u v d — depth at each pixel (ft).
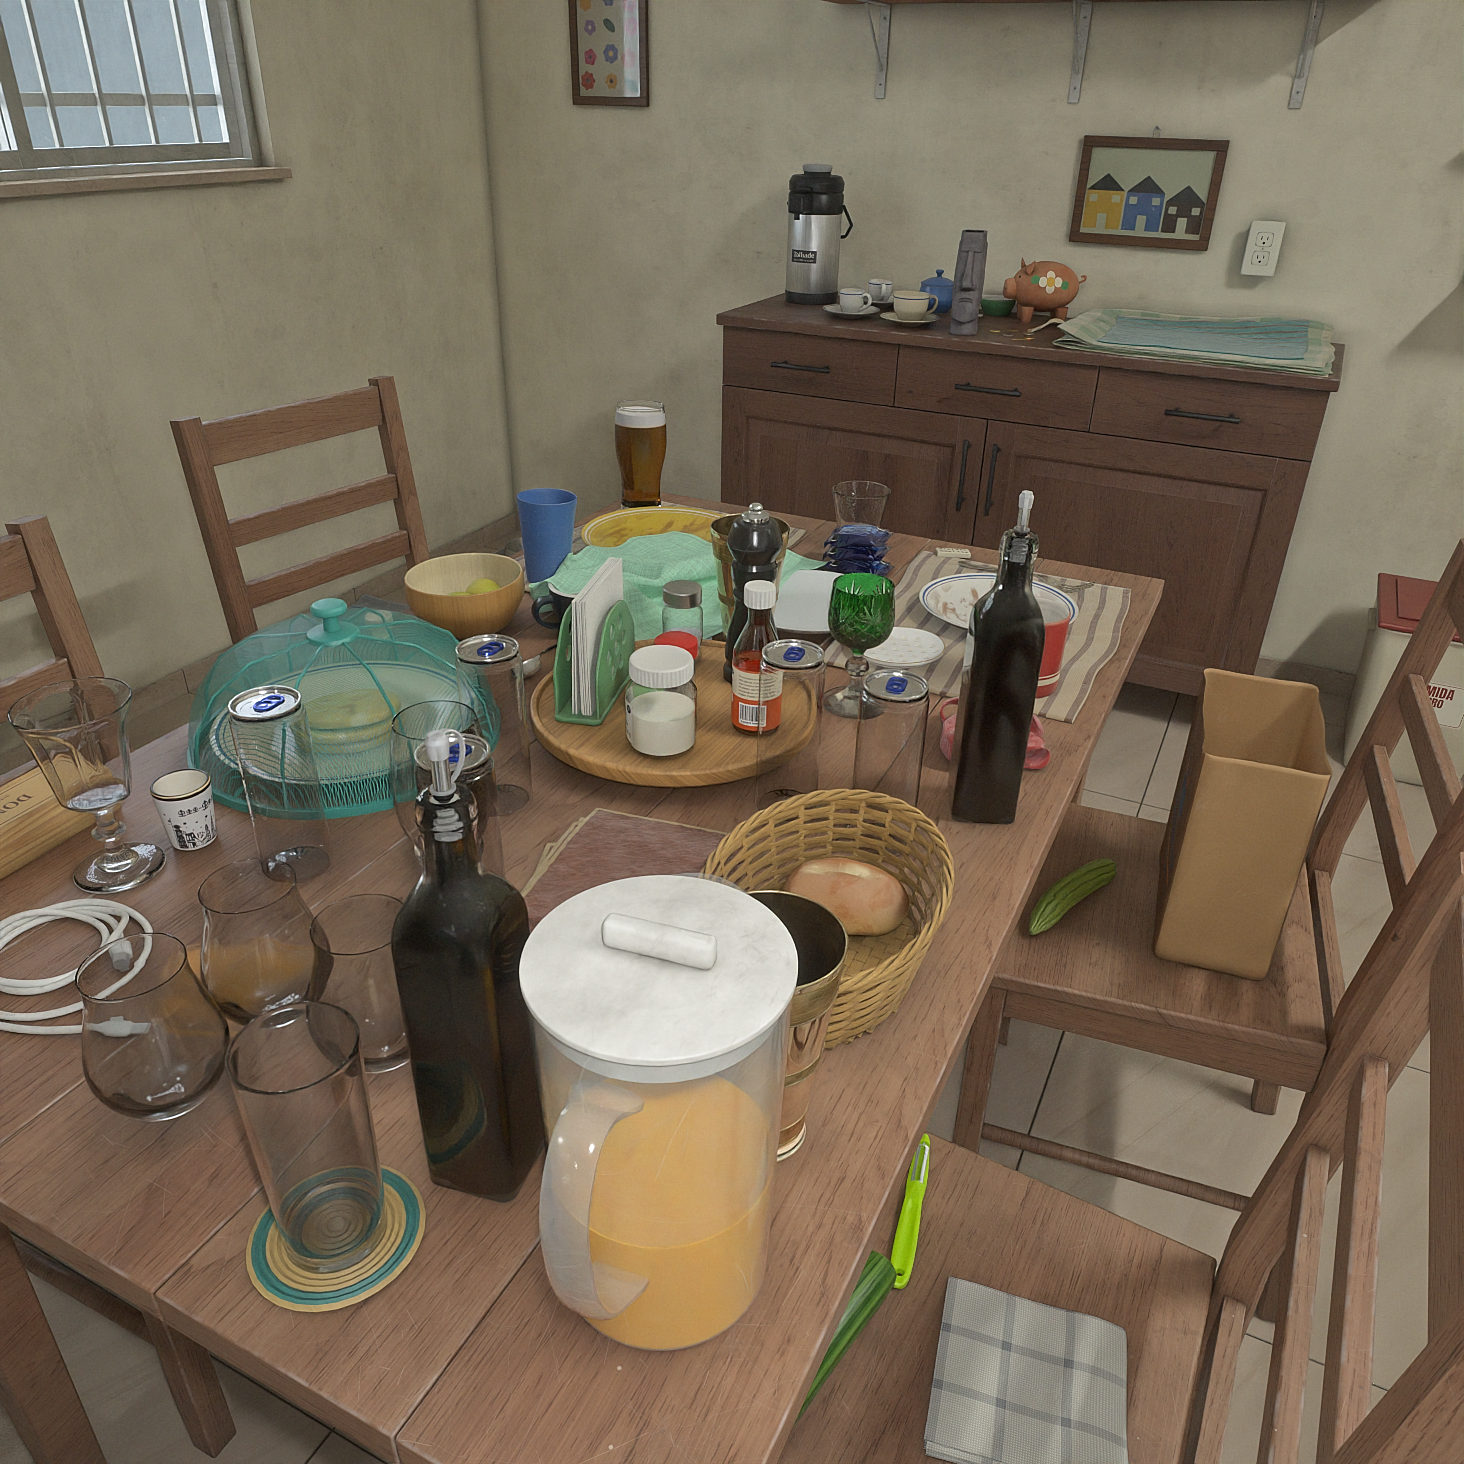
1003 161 9.071
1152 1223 5.084
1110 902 4.708
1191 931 4.292
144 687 8.978
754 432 9.529
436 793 1.862
